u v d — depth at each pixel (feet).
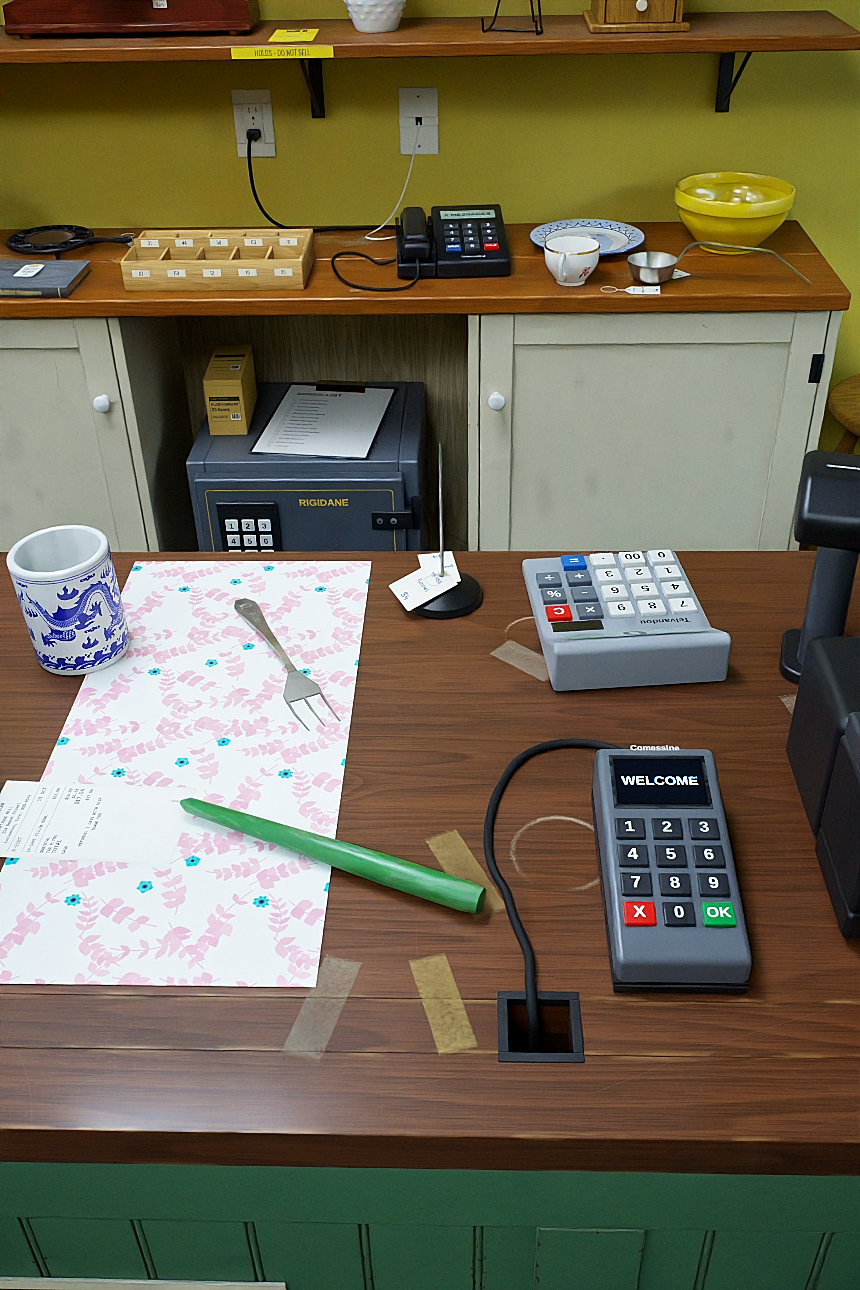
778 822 2.896
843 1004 2.466
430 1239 2.585
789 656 3.374
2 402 6.879
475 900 2.638
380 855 2.735
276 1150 2.288
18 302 6.458
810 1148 2.230
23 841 2.884
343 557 3.930
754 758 3.086
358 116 7.120
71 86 7.071
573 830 2.888
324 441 7.247
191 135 7.211
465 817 2.932
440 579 3.666
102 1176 2.443
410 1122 2.267
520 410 6.811
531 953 2.548
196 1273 2.701
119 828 2.916
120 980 2.545
